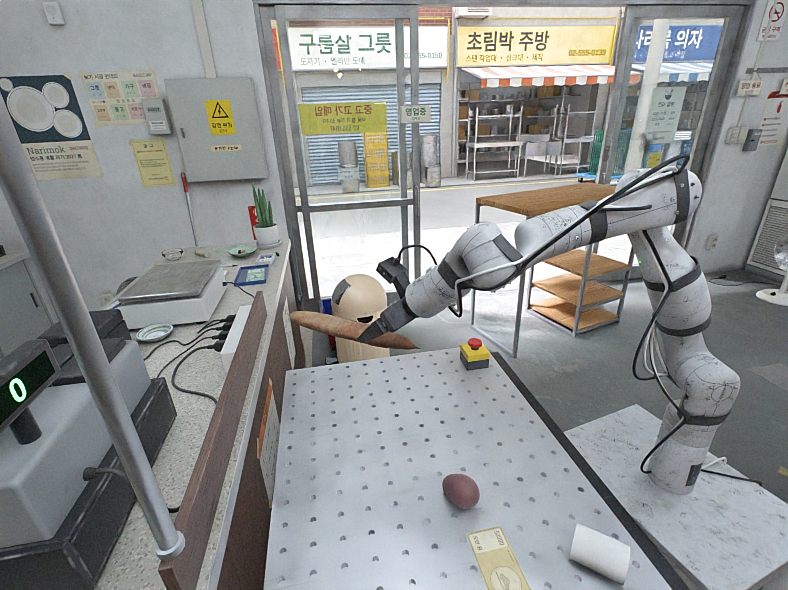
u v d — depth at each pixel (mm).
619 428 1083
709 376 766
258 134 2571
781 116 3313
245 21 2422
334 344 2767
